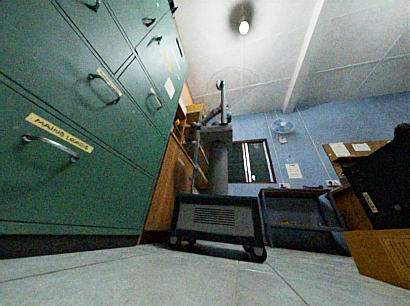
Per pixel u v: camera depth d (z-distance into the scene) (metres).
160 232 0.965
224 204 0.730
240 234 0.643
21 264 0.282
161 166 0.954
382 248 0.484
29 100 0.346
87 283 0.231
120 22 0.652
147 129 0.801
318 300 0.265
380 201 0.555
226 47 2.405
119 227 0.574
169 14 1.208
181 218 0.740
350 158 2.261
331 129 2.764
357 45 2.211
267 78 2.802
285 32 2.151
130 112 0.677
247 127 3.416
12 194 0.307
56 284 0.216
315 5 1.875
